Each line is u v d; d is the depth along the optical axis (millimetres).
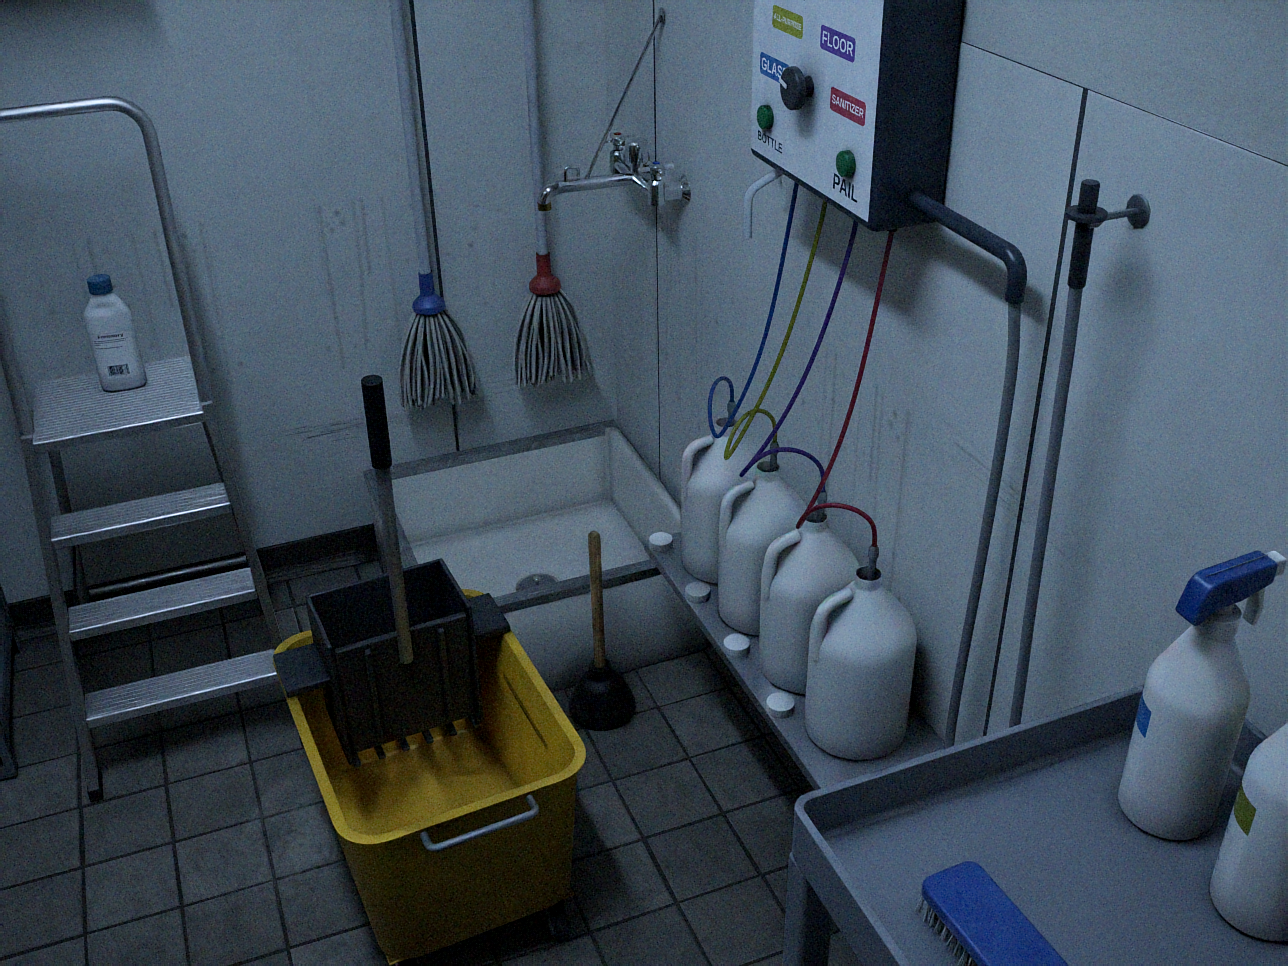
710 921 2167
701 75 2276
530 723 2146
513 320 2923
